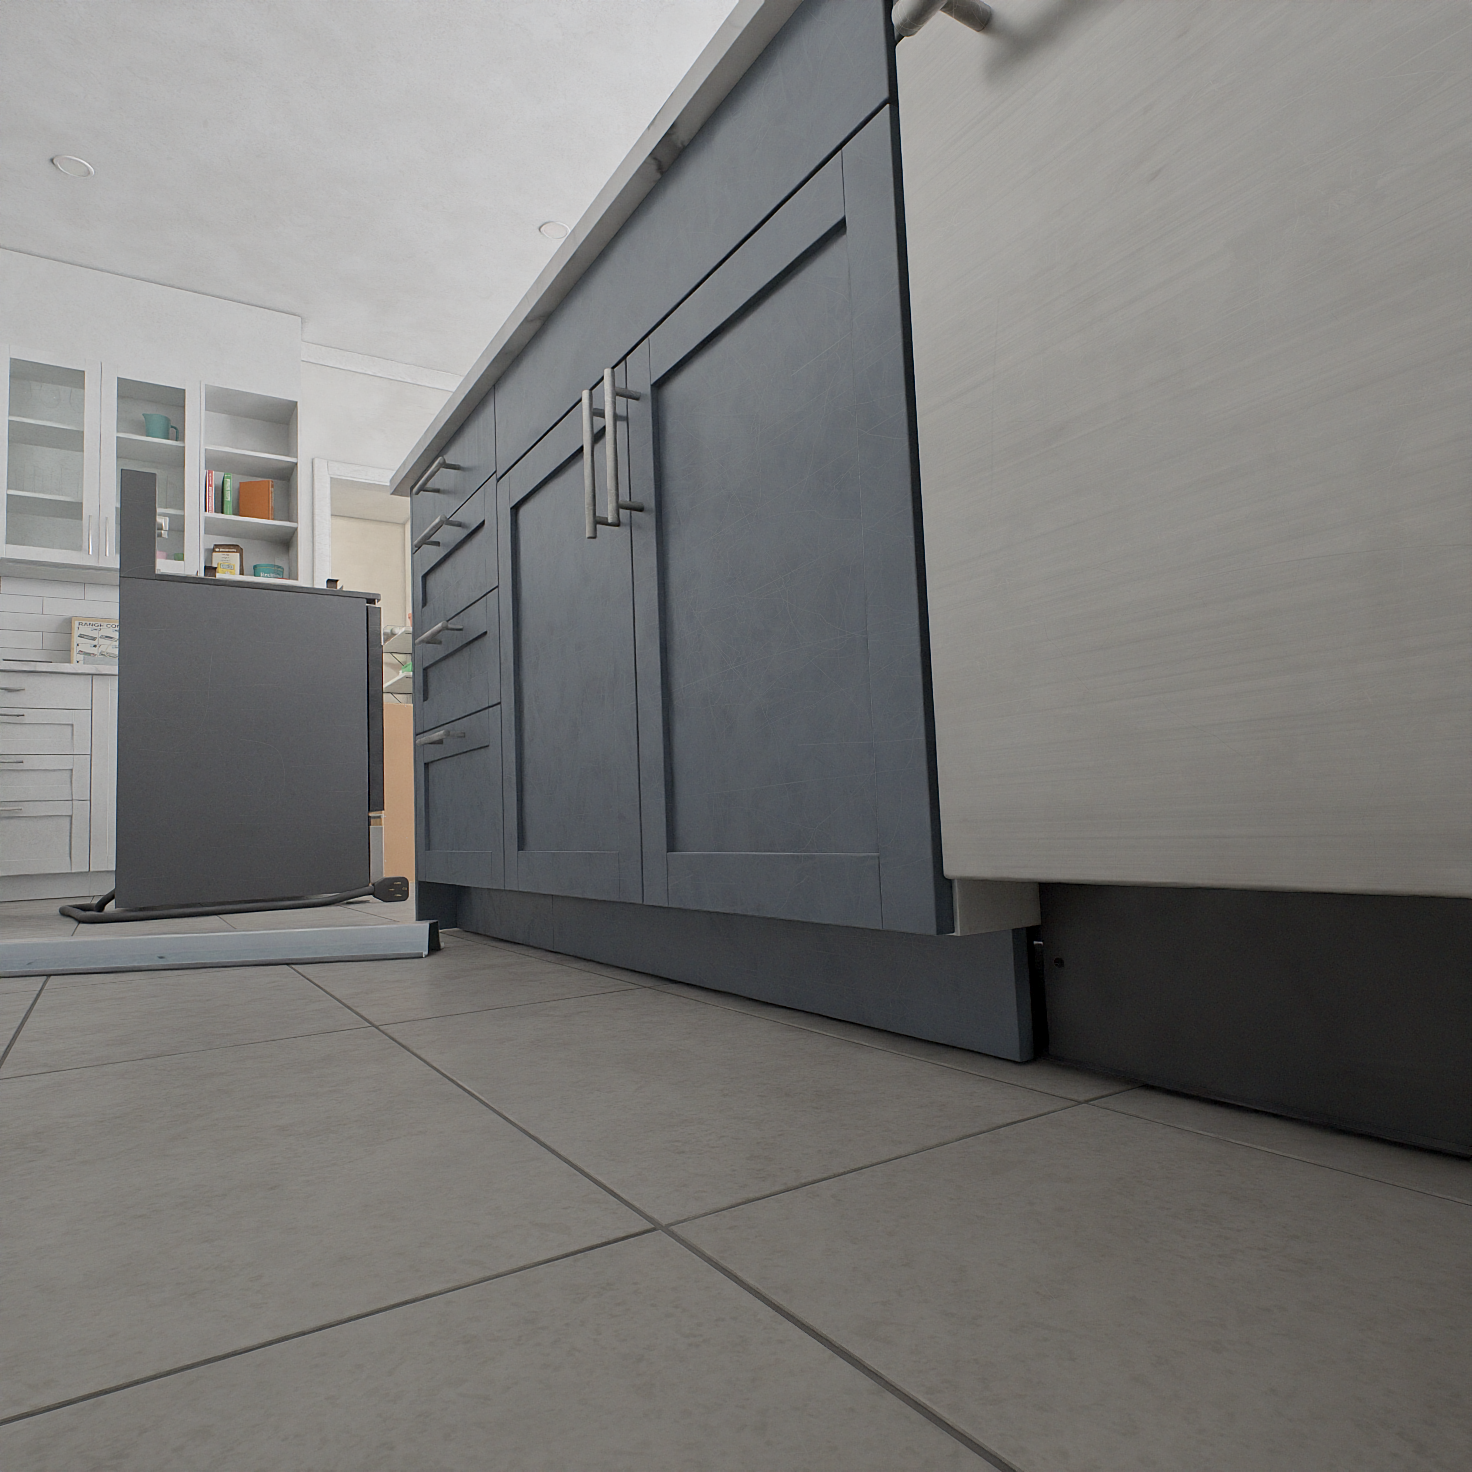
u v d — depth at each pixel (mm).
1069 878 580
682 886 983
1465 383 411
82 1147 608
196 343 4448
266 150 3566
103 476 4184
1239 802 492
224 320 4522
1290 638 471
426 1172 537
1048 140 598
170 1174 552
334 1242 449
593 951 1346
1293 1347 330
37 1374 346
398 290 4515
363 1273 416
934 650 678
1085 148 575
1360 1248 401
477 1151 569
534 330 1353
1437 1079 505
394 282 4449
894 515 717
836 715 788
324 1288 404
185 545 4329
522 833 1400
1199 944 617
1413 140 428
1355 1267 385
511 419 1433
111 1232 472
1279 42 479
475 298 4610
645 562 1059
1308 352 465
